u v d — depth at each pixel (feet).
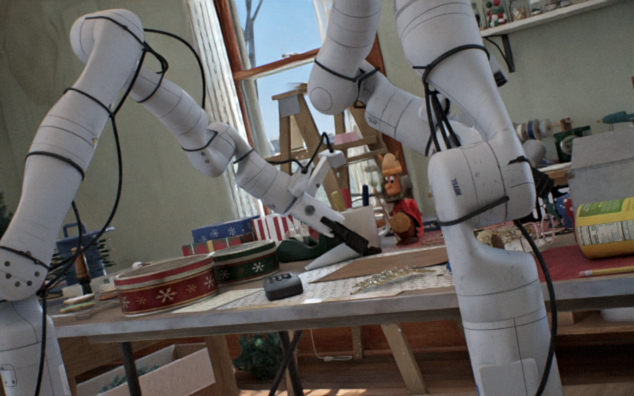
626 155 4.637
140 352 17.294
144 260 16.839
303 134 11.916
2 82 18.377
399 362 11.479
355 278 5.293
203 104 5.822
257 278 6.186
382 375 12.652
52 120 4.837
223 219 15.460
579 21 11.262
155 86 5.431
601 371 10.674
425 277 4.796
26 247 4.601
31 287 4.610
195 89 15.286
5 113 18.509
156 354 13.792
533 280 3.352
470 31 3.536
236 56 14.996
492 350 3.343
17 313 4.746
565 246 4.775
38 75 17.662
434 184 3.366
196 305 5.627
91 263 9.205
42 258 4.655
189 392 12.740
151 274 5.650
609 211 4.117
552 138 11.748
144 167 16.375
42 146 4.781
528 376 3.305
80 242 4.971
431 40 3.518
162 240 16.451
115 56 5.003
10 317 4.713
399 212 6.258
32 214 4.651
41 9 17.246
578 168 4.704
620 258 4.137
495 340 3.331
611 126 11.269
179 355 14.095
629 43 10.955
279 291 5.133
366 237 6.342
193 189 15.749
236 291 5.842
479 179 3.280
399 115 4.426
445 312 4.646
